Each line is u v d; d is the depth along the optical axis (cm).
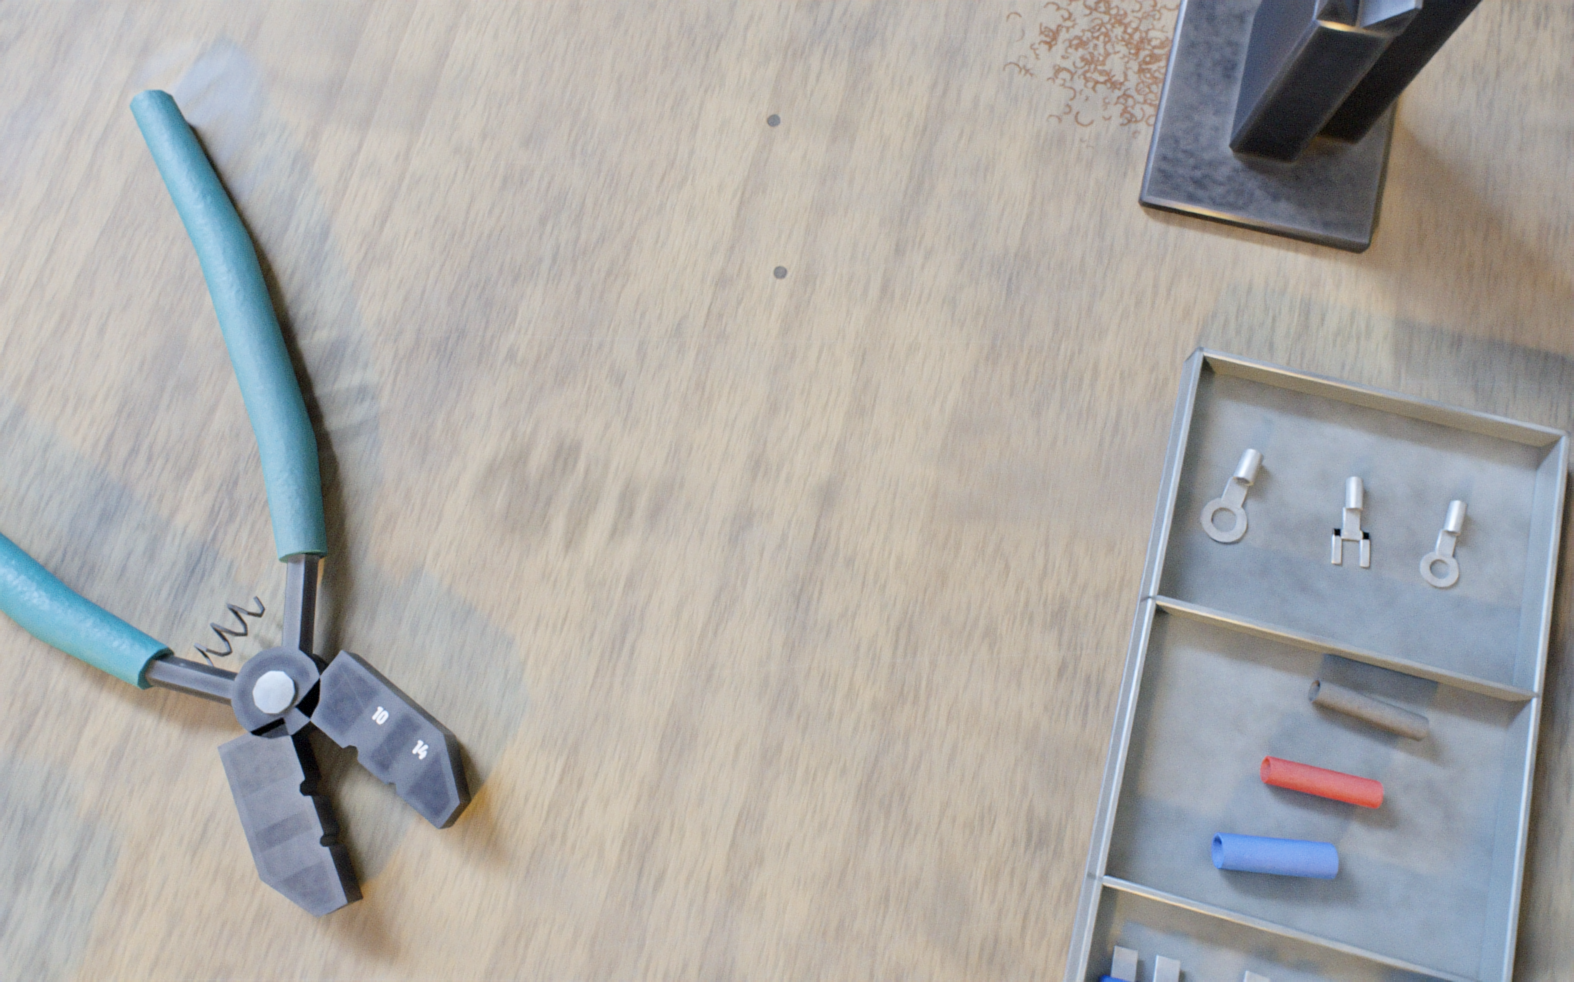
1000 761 25.5
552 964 24.8
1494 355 27.3
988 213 28.8
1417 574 25.9
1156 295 28.0
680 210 29.1
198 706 26.5
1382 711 24.6
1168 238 28.4
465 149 29.8
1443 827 24.5
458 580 27.0
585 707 26.2
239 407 28.3
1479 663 25.3
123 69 30.9
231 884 25.5
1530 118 28.8
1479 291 27.7
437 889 25.3
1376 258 28.0
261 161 30.0
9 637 27.1
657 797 25.6
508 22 30.7
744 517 27.1
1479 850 24.4
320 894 24.3
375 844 25.6
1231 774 25.0
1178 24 29.4
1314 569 26.0
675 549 27.0
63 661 26.9
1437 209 28.3
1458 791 24.7
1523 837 23.6
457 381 28.3
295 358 28.6
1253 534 26.3
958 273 28.4
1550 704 25.3
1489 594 25.7
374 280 29.0
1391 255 28.0
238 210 29.7
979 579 26.5
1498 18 29.5
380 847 25.6
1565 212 28.1
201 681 25.6
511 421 27.9
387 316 28.8
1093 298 28.1
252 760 25.0
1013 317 28.0
